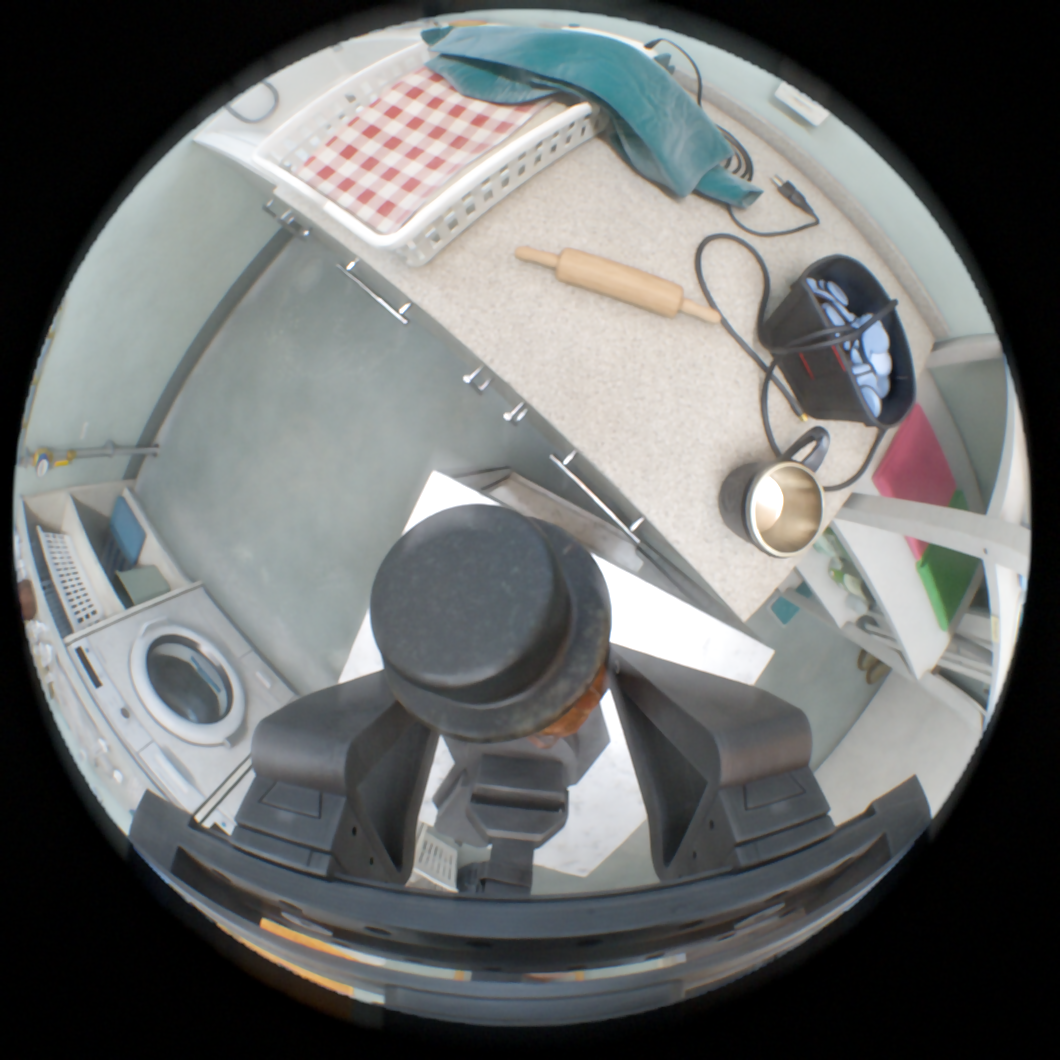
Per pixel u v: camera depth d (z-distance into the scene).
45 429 0.706
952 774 0.619
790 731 0.063
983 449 0.472
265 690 1.389
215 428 1.435
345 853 0.055
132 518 1.379
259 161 0.353
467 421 1.394
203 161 0.634
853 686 1.439
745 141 0.429
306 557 1.472
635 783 0.550
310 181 0.429
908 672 0.640
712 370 0.482
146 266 0.798
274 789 0.060
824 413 0.433
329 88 0.680
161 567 1.434
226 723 1.077
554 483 1.404
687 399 0.488
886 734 1.216
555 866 0.577
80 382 0.818
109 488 1.299
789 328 0.403
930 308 0.404
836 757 1.420
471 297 0.486
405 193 0.449
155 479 1.475
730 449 0.492
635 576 0.516
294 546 1.470
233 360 1.401
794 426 0.484
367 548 1.456
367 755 0.072
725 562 0.508
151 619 1.049
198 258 1.003
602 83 0.278
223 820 0.805
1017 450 0.196
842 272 0.383
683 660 0.525
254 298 1.369
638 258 0.470
